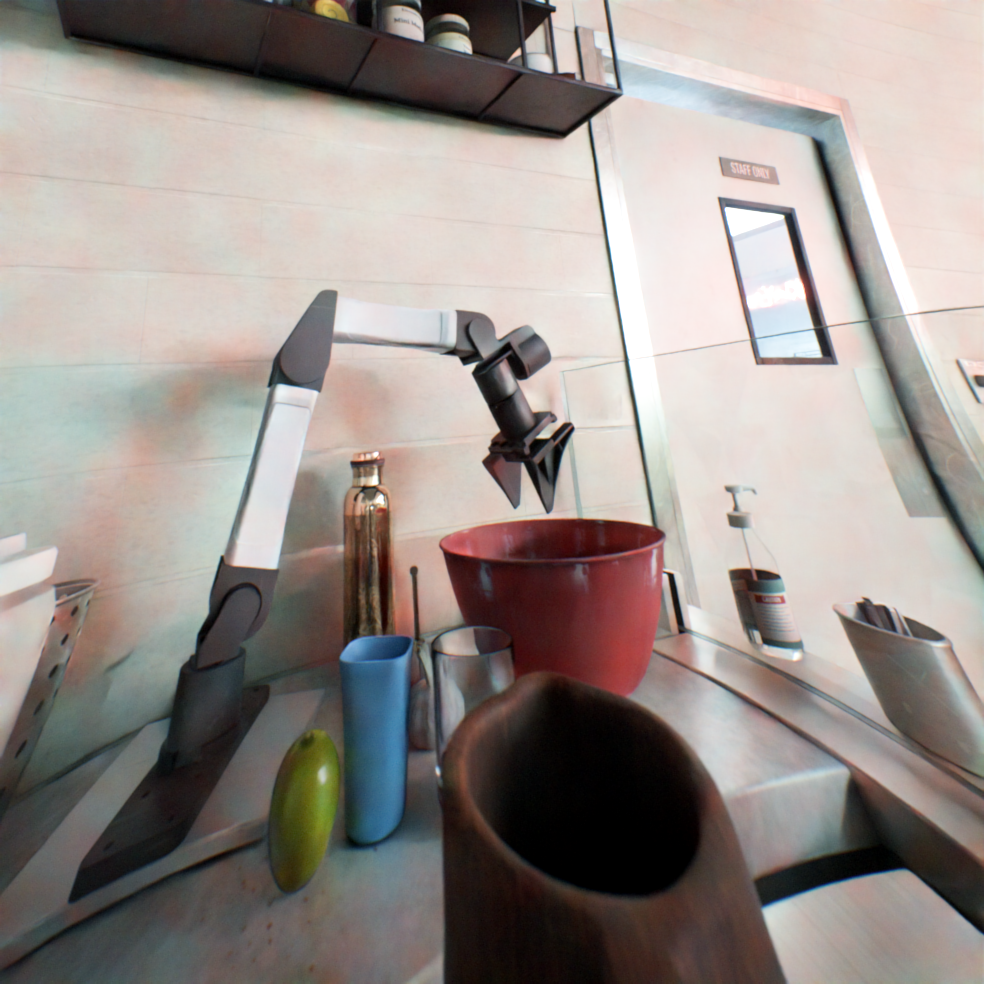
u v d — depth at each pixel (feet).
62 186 2.892
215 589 2.121
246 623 2.103
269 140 3.430
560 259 4.123
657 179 5.187
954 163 7.018
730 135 5.848
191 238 3.073
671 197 5.194
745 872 0.762
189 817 1.812
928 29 7.793
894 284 5.767
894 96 6.982
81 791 2.221
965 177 7.004
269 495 2.295
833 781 2.005
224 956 1.565
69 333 2.720
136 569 2.575
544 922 0.689
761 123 6.373
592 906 0.690
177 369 2.862
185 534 2.680
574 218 4.301
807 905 1.703
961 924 1.798
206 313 2.993
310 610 2.803
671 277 4.887
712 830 0.769
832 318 5.641
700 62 5.538
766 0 6.451
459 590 2.284
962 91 7.626
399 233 3.617
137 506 2.636
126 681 2.483
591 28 5.043
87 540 2.536
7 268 2.703
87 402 2.670
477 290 3.744
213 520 2.740
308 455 3.001
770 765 1.971
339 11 3.240
